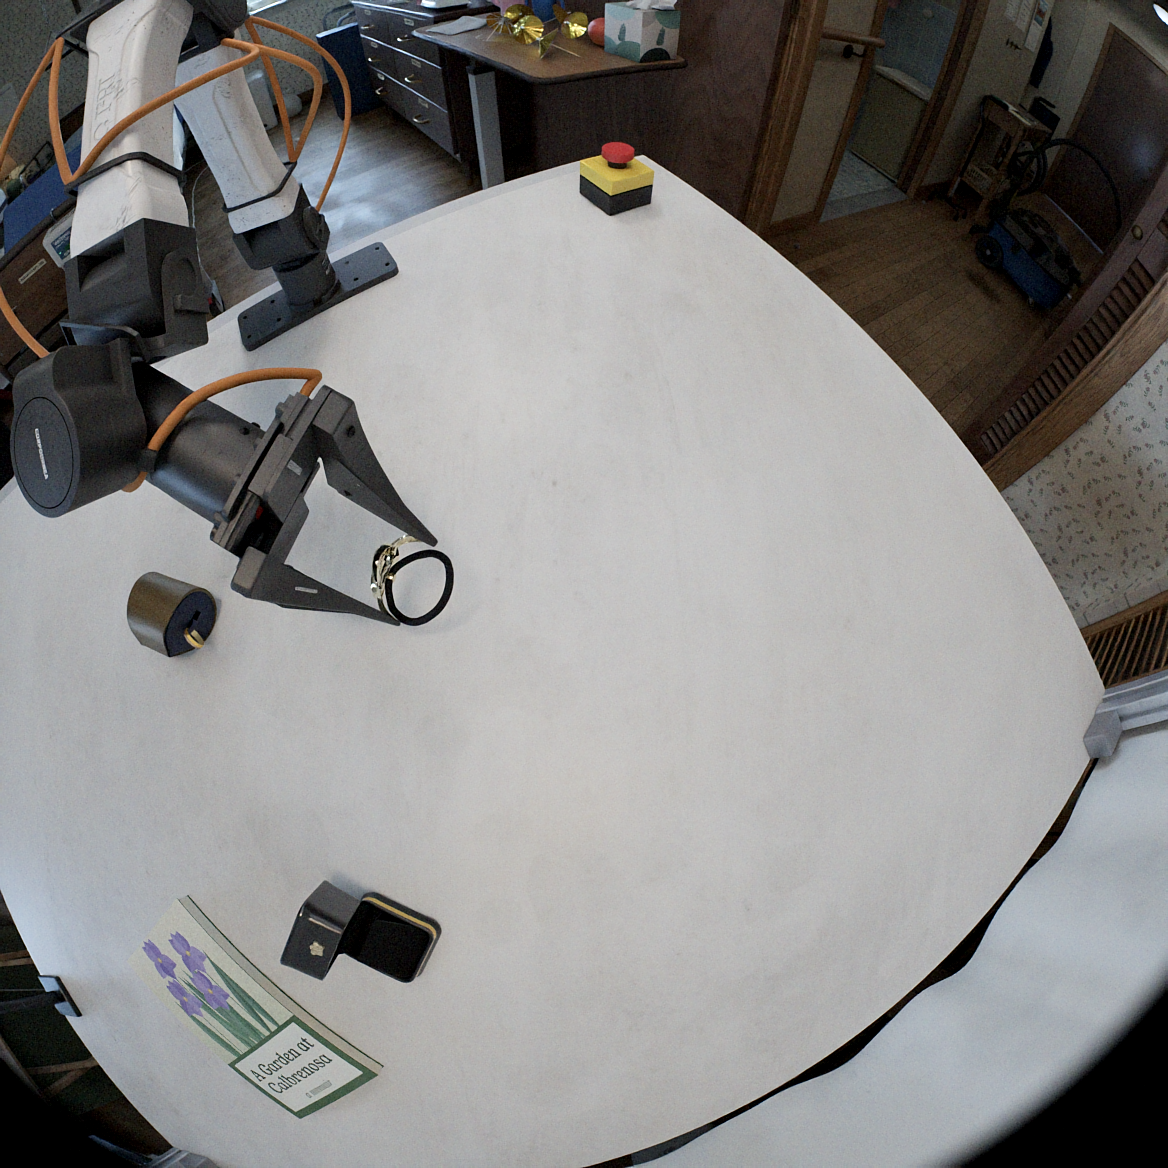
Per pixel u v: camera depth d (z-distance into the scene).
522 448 0.446
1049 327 1.499
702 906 0.278
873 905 0.257
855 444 0.441
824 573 0.388
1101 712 0.279
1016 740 0.300
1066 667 0.321
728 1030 0.218
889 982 0.213
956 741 0.312
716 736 0.338
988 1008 0.118
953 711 0.325
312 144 2.241
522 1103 0.186
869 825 0.292
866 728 0.329
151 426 0.207
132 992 0.188
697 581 0.391
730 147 1.063
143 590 0.331
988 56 1.133
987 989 0.144
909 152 1.786
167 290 0.201
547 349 0.493
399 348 0.501
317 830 0.308
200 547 0.411
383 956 0.245
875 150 1.985
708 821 0.310
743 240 0.572
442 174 1.942
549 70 0.776
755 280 0.538
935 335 1.510
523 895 0.289
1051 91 1.632
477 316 0.516
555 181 0.632
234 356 0.512
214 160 0.309
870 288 1.604
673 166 1.260
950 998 0.163
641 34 0.739
